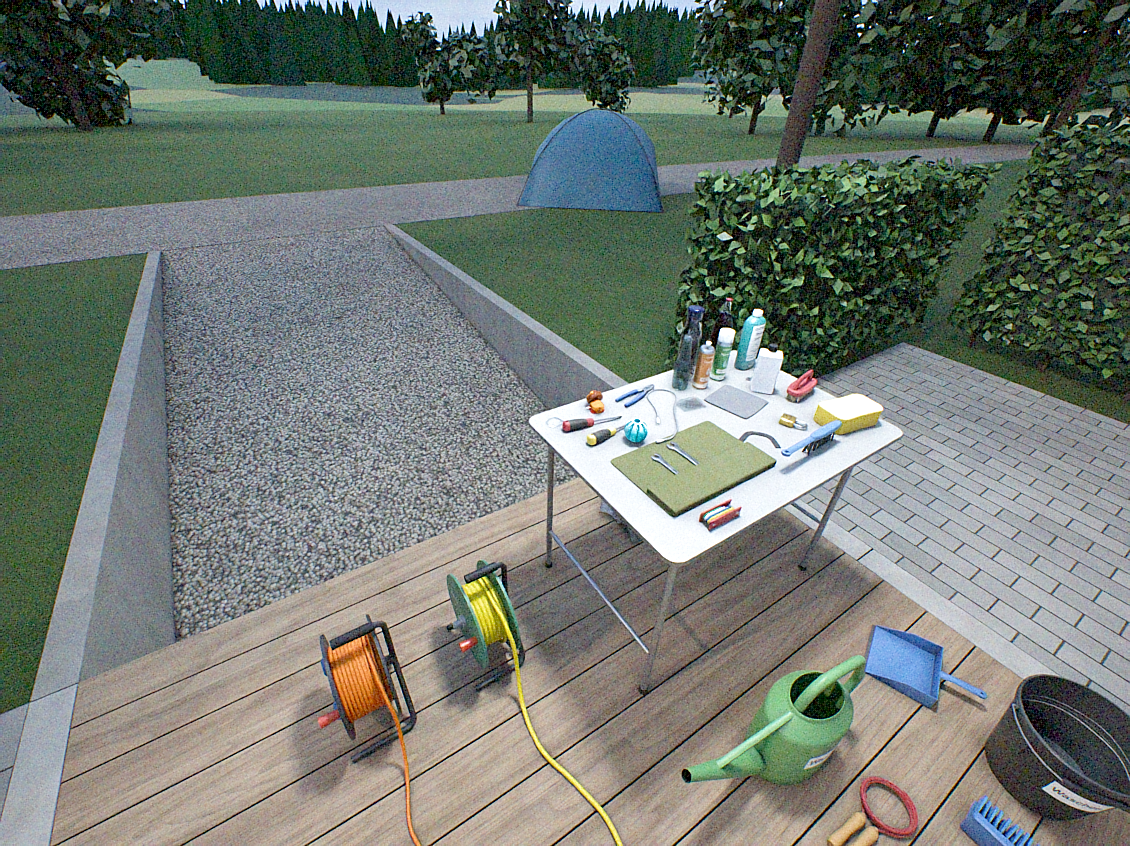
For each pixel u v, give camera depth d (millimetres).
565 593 1807
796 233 2292
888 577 1882
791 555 1968
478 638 1385
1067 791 1152
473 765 1338
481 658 1435
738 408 1585
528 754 1362
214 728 1404
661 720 1441
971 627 1704
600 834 1214
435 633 1666
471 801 1269
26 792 1262
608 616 1729
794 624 1710
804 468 1342
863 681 1543
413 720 1408
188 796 1265
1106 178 2731
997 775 1314
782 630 1690
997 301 3264
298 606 1745
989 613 1751
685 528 1151
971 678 1552
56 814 1225
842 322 2902
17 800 1247
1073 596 1814
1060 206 2887
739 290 2463
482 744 1382
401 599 1776
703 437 1451
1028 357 3524
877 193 2398
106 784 1282
